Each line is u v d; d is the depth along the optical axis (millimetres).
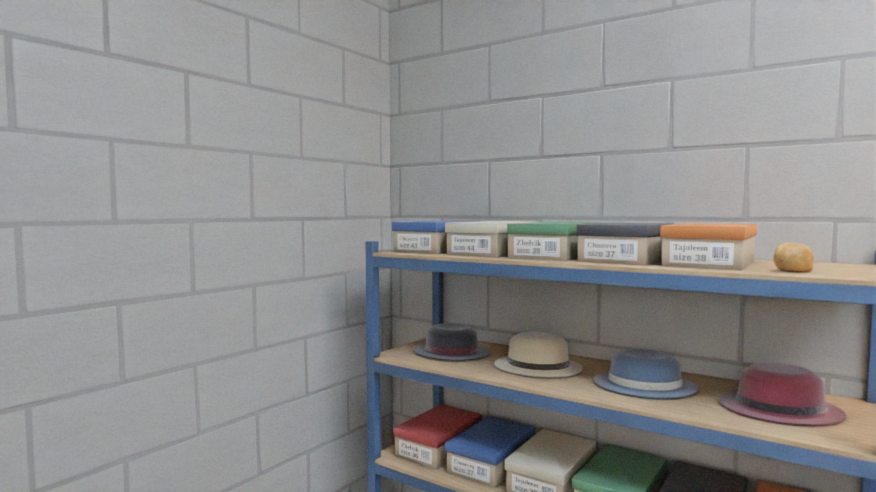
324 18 2122
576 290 2019
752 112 1669
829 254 1581
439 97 2310
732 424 1372
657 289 1857
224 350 1821
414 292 2447
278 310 1996
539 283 2101
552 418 2104
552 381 1721
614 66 1893
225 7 1775
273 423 1997
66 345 1435
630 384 1613
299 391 2092
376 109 2387
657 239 1599
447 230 1861
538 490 1729
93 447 1499
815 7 1565
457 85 2256
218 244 1786
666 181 1821
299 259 2067
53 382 1414
